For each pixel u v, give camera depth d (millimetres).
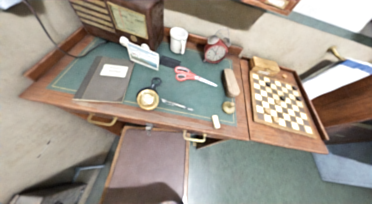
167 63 522
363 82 656
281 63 695
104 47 495
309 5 449
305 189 1117
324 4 441
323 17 476
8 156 352
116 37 471
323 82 671
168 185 537
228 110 451
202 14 524
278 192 1054
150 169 553
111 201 473
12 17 302
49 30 385
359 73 591
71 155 582
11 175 368
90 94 378
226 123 438
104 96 384
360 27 488
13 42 313
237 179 1036
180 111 423
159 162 575
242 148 1186
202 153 1082
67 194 482
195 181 962
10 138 347
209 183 976
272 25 525
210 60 569
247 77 595
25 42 335
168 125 393
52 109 447
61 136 507
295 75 674
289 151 1282
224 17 523
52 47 404
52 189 459
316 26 503
